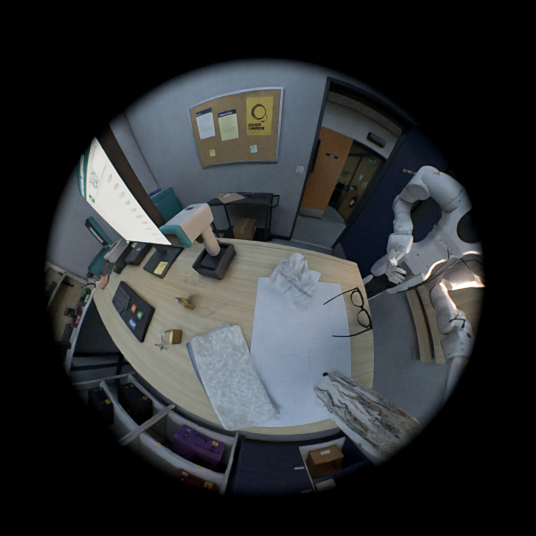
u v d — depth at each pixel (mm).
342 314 237
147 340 165
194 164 676
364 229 858
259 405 119
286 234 1627
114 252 216
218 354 175
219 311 237
